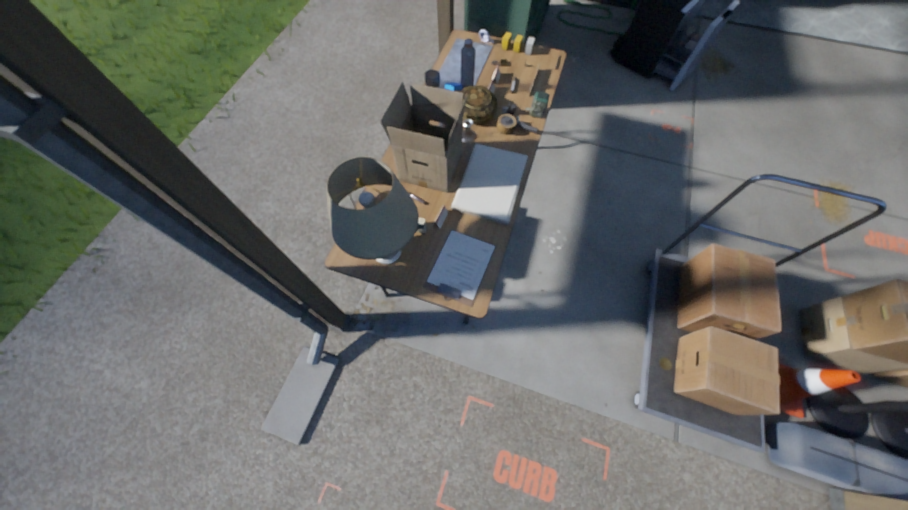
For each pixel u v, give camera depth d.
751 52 3.318
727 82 3.136
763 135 2.852
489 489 1.797
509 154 1.790
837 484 1.722
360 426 1.931
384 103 3.055
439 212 1.614
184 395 2.010
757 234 2.445
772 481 1.802
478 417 1.946
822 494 1.776
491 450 1.874
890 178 2.650
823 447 1.694
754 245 2.407
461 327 2.171
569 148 2.808
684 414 1.791
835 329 1.939
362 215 1.093
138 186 0.801
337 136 2.888
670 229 2.468
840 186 2.618
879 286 1.776
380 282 1.516
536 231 2.470
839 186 2.621
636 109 2.996
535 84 2.060
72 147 0.663
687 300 1.961
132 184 0.786
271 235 2.475
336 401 1.989
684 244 2.415
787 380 1.845
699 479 1.809
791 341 2.116
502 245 1.591
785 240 2.422
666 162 2.736
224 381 2.042
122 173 0.763
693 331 1.956
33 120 0.600
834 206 2.540
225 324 2.192
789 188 2.616
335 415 1.957
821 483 1.796
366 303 2.245
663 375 1.876
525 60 2.163
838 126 2.889
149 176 0.804
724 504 1.761
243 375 2.056
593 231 2.466
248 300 2.261
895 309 1.679
